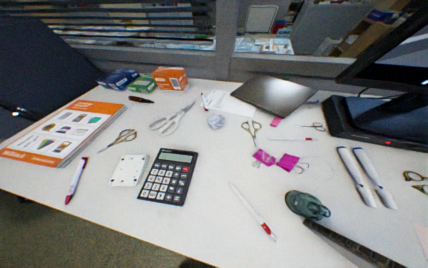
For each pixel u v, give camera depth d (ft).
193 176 0.865
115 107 1.286
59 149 0.963
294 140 1.038
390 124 0.907
